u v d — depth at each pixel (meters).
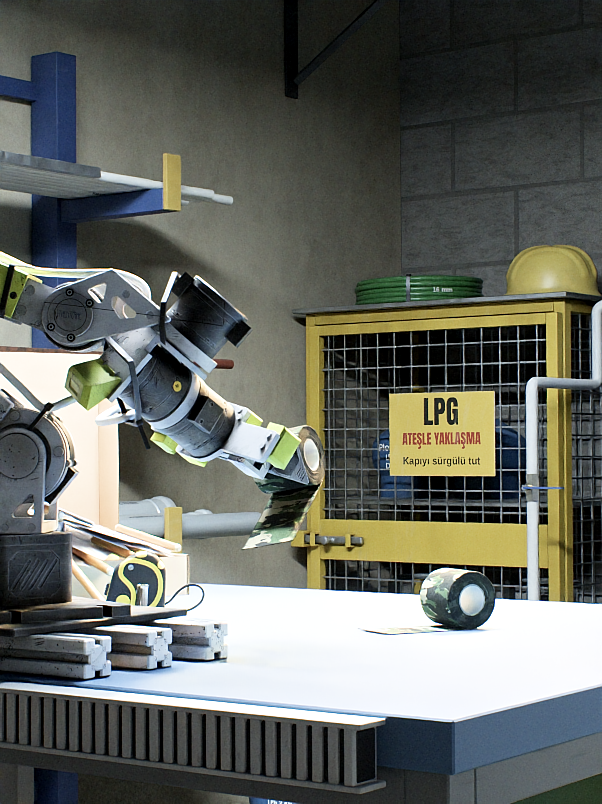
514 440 4.478
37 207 3.874
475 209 4.875
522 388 4.773
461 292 4.528
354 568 4.818
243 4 4.497
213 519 3.789
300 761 1.164
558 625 1.726
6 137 3.853
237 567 4.432
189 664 1.431
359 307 4.449
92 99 4.064
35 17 3.929
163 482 4.225
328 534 4.497
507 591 4.466
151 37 4.225
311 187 4.703
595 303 4.246
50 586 1.472
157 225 4.227
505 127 4.820
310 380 4.541
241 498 4.450
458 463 4.270
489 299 4.218
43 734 1.302
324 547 4.504
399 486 4.617
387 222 4.974
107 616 1.452
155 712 1.236
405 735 1.153
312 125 4.712
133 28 4.176
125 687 1.295
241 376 4.460
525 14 4.789
